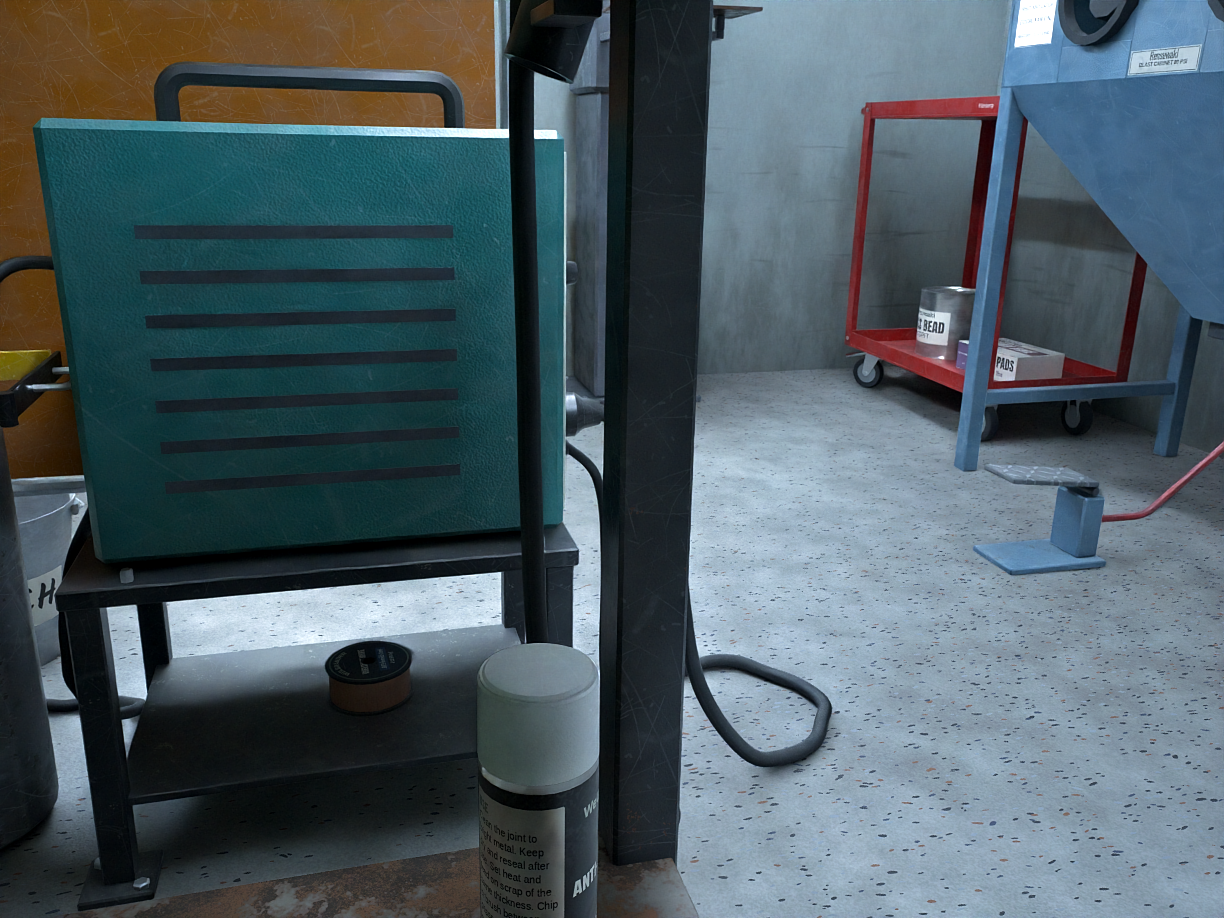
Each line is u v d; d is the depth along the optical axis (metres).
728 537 2.040
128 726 1.373
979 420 2.437
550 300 1.037
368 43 1.311
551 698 0.515
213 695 1.258
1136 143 1.963
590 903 0.566
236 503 1.017
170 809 1.209
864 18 3.211
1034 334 3.269
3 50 1.219
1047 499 2.287
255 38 1.278
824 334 3.488
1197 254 1.970
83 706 1.013
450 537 1.115
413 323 1.009
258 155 0.932
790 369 3.494
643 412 0.660
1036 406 3.076
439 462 1.057
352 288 0.986
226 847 1.147
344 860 1.128
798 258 3.385
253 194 0.941
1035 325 3.262
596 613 1.709
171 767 1.118
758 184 3.279
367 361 1.008
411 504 1.062
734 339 3.411
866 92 3.280
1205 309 2.029
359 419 1.023
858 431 2.788
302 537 1.044
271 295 0.969
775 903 1.075
